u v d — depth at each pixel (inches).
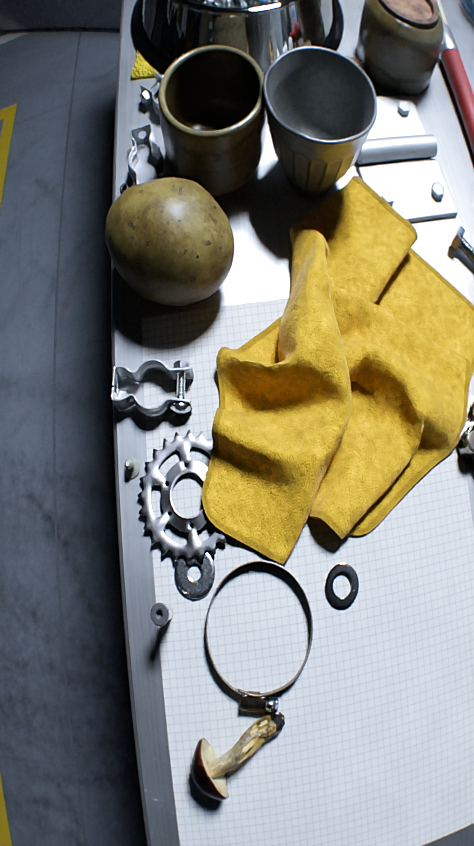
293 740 11.66
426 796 11.11
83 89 59.22
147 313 14.33
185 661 12.17
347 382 12.32
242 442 12.35
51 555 45.66
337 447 12.48
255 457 12.50
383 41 14.70
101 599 44.75
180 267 12.22
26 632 43.93
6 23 62.04
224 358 13.30
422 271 14.46
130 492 13.18
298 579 12.61
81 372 49.79
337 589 12.53
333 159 12.54
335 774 11.40
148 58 16.59
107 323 50.96
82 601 44.69
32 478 47.38
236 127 12.46
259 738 11.10
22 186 55.64
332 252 14.36
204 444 13.27
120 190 14.83
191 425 13.55
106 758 41.25
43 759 41.02
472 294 14.41
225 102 15.07
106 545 45.89
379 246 14.07
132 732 41.89
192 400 13.71
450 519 12.86
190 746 11.65
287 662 12.13
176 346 14.07
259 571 12.67
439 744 11.45
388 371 12.75
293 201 15.15
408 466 13.11
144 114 16.14
